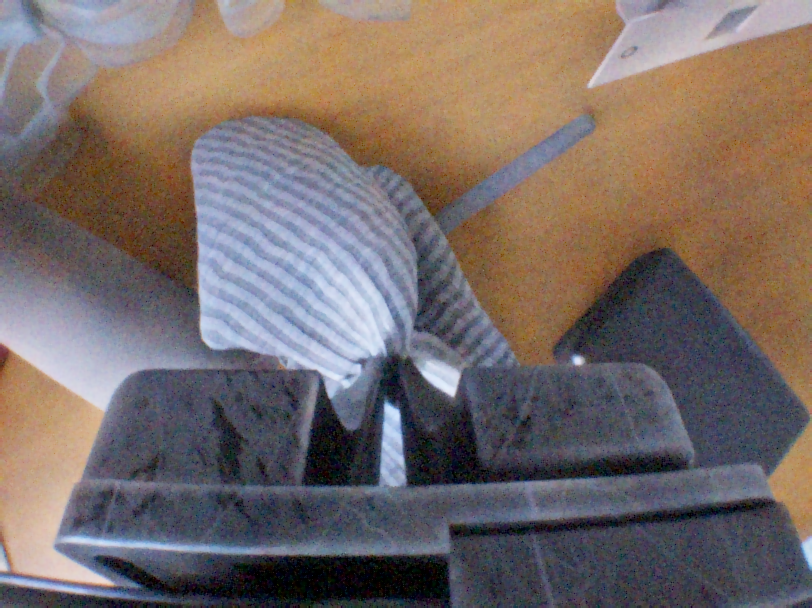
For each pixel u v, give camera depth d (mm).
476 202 187
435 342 161
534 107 200
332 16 203
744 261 195
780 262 195
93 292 141
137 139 196
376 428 112
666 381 162
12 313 138
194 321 146
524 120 199
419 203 177
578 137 191
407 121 198
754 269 194
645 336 163
